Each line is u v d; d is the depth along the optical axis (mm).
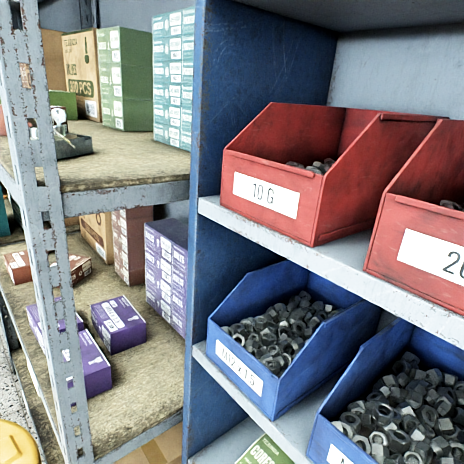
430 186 320
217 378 512
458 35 407
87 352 718
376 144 338
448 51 417
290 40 464
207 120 424
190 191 465
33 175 367
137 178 452
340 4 368
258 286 557
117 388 714
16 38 319
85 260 1096
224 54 407
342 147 539
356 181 338
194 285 510
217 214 431
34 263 402
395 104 476
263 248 585
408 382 455
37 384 715
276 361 462
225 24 395
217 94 420
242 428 733
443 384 466
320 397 476
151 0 923
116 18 1095
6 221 1328
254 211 383
